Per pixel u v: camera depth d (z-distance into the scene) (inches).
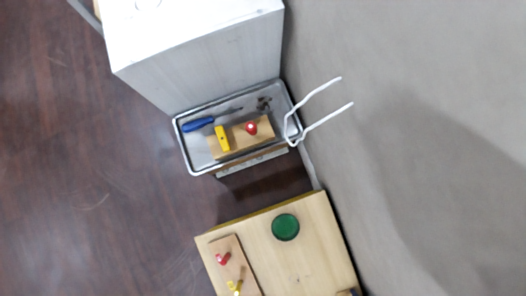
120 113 56.71
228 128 44.24
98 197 54.93
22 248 53.61
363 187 27.15
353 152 26.53
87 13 43.72
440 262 16.20
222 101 44.26
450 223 14.00
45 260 53.40
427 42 11.16
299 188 55.06
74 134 56.31
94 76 57.62
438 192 14.41
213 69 34.26
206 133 44.18
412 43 12.22
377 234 27.55
